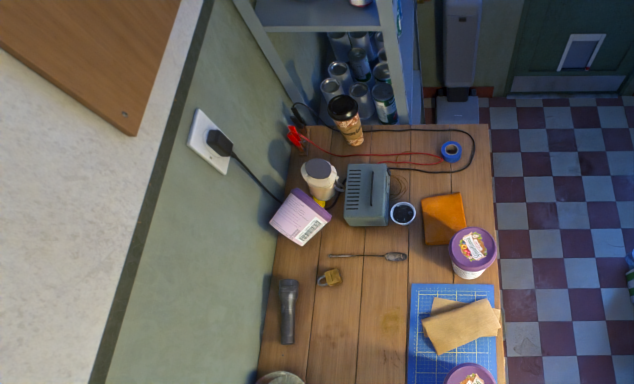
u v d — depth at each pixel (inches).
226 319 22.29
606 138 74.69
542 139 74.51
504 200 69.65
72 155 13.13
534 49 66.67
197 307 19.67
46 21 11.90
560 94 78.29
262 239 26.90
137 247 15.85
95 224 13.97
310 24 25.31
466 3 51.86
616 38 65.02
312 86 37.92
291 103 32.50
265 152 27.55
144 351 16.15
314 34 38.75
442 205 30.01
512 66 69.93
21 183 11.52
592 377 58.71
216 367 21.24
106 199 14.44
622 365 59.37
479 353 26.06
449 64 62.55
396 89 31.20
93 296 13.85
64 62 12.46
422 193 30.65
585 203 69.51
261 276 26.67
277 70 28.94
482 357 25.97
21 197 11.52
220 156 21.51
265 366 25.81
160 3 16.79
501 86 75.21
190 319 19.12
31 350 11.74
